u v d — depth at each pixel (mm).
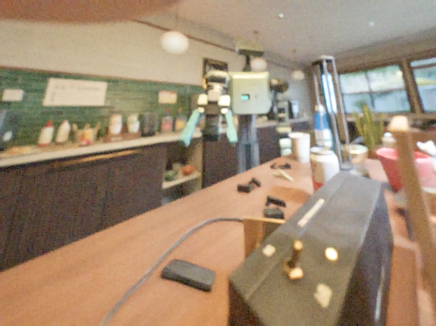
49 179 966
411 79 3700
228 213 343
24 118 1276
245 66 1004
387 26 3078
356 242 156
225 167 1835
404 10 2577
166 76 2125
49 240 926
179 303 184
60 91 1434
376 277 165
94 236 291
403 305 175
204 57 2582
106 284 208
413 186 80
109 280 212
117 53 1796
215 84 457
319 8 2445
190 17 2524
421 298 145
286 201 380
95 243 275
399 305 175
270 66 3919
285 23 2836
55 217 955
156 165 1366
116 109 1688
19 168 901
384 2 2359
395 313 168
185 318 170
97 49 1681
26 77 1321
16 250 850
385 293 175
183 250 255
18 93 1272
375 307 148
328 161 356
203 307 179
